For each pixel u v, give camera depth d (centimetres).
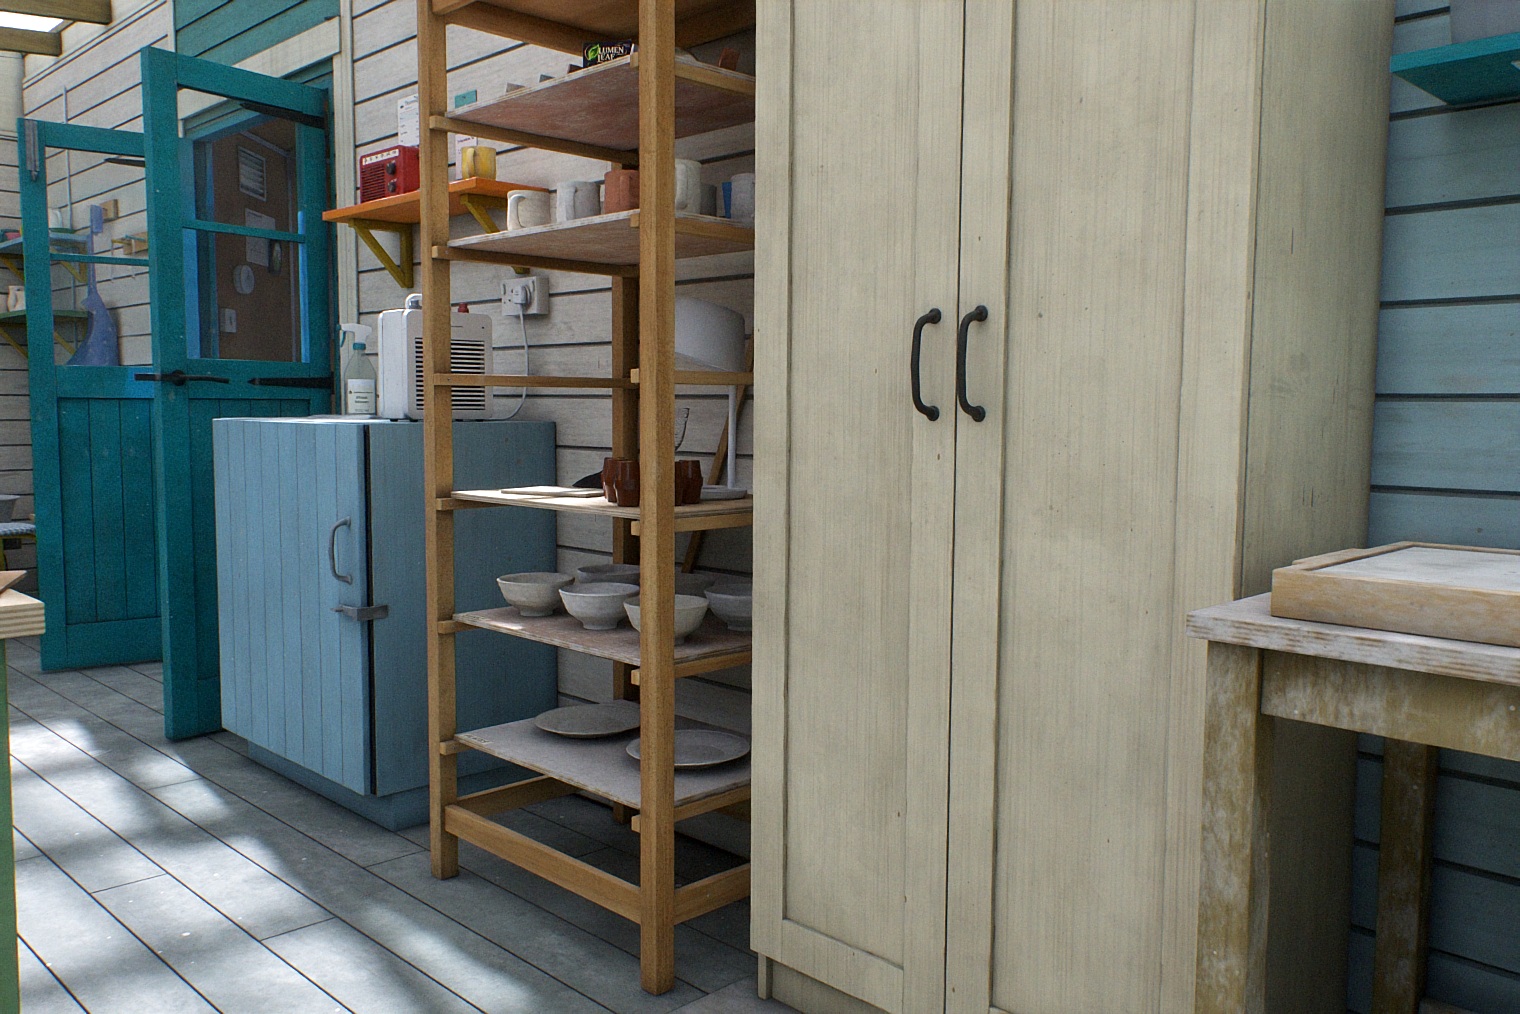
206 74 334.2
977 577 158.3
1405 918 155.9
